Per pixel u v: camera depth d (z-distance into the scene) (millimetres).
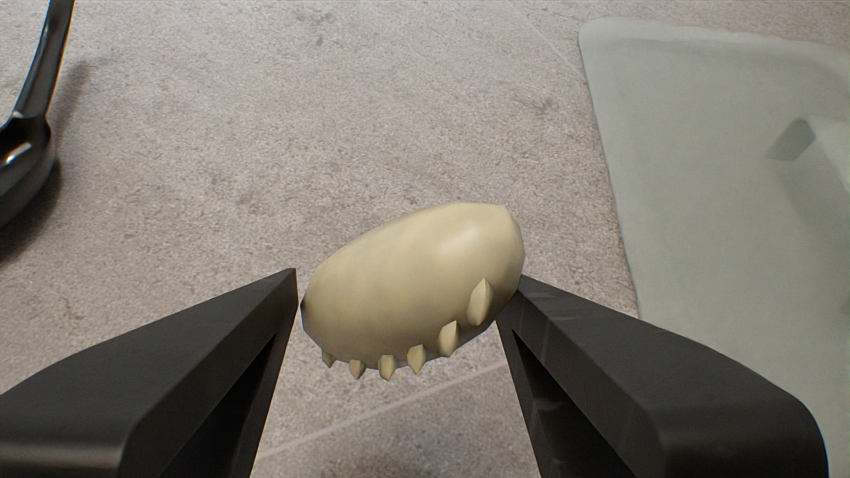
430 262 112
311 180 275
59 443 68
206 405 92
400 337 120
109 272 233
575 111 327
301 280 239
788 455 71
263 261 243
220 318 107
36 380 80
